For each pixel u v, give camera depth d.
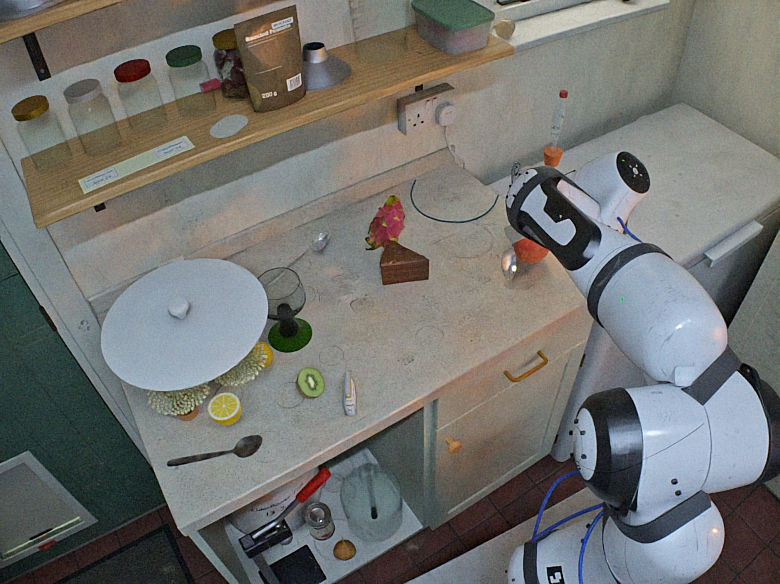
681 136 1.822
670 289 0.565
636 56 1.849
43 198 0.936
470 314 1.284
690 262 1.468
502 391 1.374
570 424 1.781
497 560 1.110
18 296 1.193
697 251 1.467
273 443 1.088
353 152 1.471
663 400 0.528
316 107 1.085
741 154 1.752
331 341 1.248
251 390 1.170
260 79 1.031
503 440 1.595
